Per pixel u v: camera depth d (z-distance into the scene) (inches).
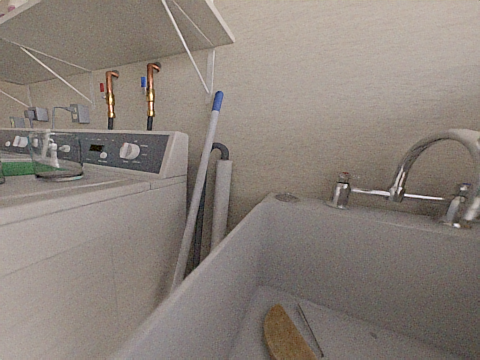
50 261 10.15
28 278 9.40
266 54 18.81
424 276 12.72
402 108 15.24
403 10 14.12
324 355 12.06
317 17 16.45
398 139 15.73
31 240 9.27
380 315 14.09
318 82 17.38
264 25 18.37
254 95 20.13
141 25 17.82
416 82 14.59
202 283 7.25
